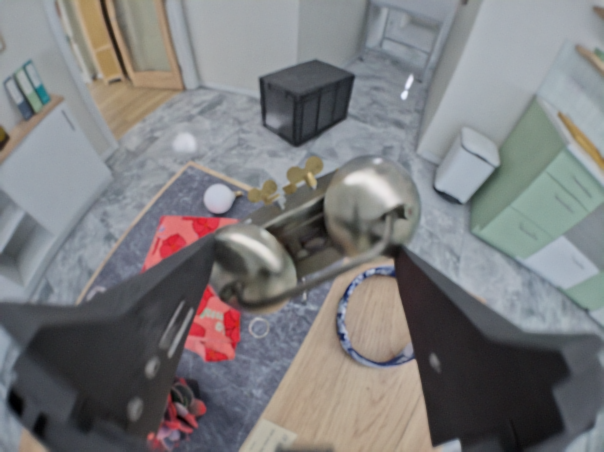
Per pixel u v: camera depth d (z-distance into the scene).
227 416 0.259
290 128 1.500
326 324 0.337
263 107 1.531
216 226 0.392
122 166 1.483
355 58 2.629
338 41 1.925
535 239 0.918
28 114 0.598
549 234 0.867
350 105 1.939
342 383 0.293
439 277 0.070
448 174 1.305
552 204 0.752
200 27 1.474
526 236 0.990
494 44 0.740
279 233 0.106
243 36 1.452
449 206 1.413
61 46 0.663
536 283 1.137
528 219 0.913
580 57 0.390
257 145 1.594
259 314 0.107
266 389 0.284
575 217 0.682
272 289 0.096
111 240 1.172
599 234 0.598
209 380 0.284
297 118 1.382
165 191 0.446
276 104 1.426
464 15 1.050
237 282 0.094
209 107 1.859
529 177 0.800
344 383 0.293
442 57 1.928
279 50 1.464
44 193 0.853
